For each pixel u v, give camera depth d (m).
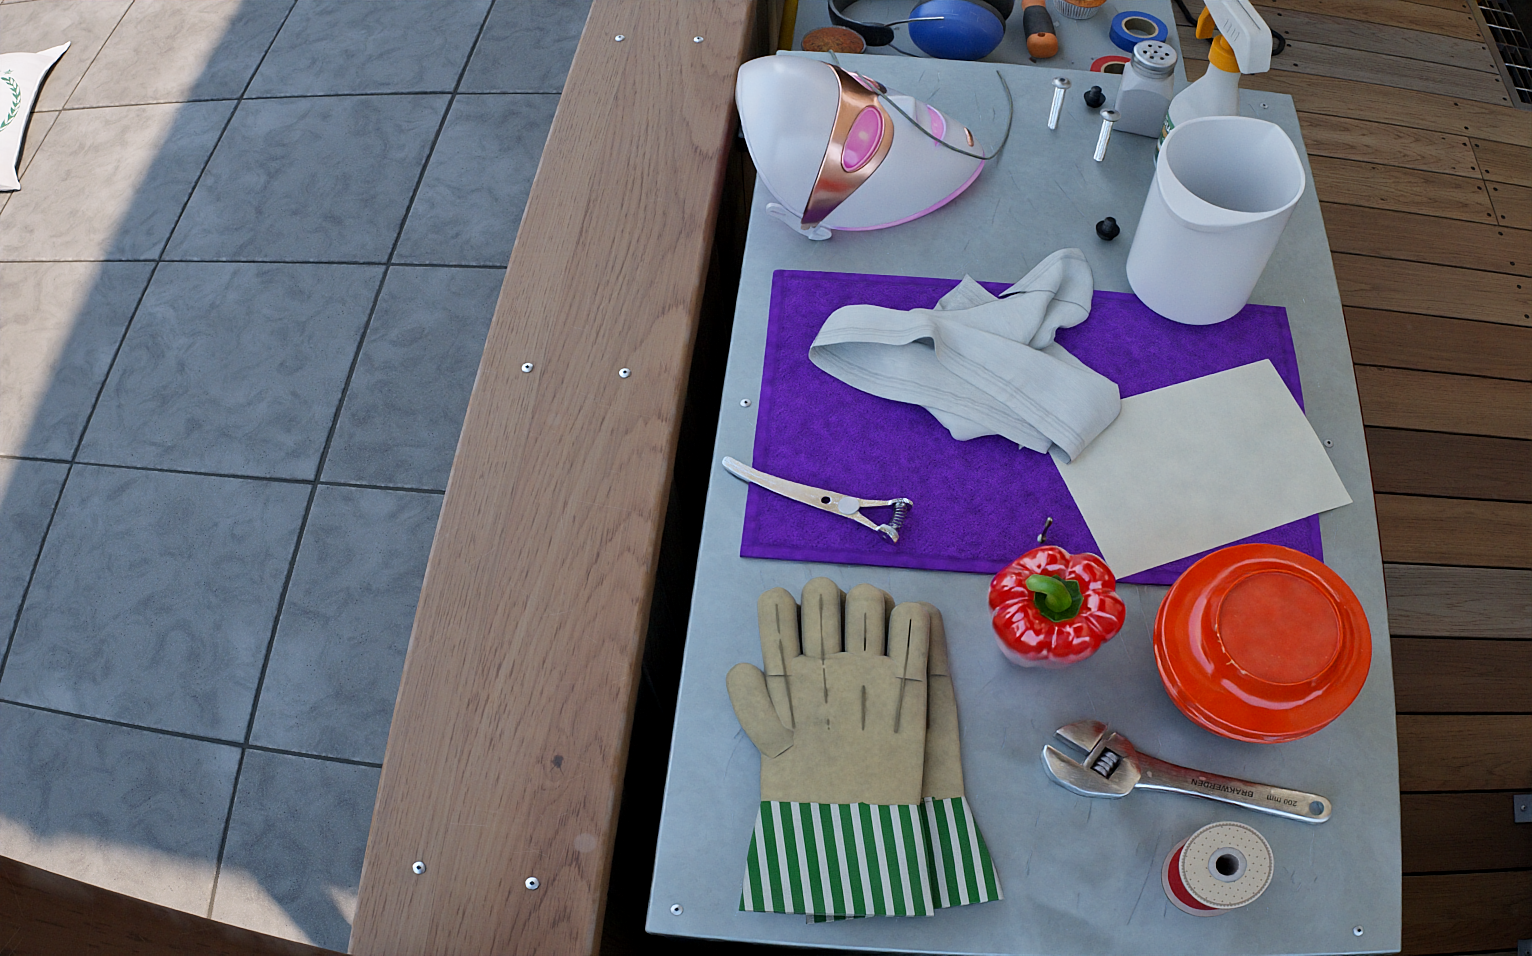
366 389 2.159
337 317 2.244
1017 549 0.897
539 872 0.771
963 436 0.932
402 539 2.007
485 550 0.891
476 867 0.773
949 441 0.944
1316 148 2.409
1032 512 0.912
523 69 2.571
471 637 0.857
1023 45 1.291
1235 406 0.953
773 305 1.013
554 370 0.968
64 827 1.748
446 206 2.373
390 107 2.531
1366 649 0.768
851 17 1.319
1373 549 0.890
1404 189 2.352
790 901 0.746
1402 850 1.679
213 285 2.298
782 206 1.017
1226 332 0.990
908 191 1.034
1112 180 1.083
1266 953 0.741
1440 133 2.440
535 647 0.852
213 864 1.724
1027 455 0.936
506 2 2.698
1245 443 0.935
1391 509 1.978
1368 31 2.616
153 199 2.431
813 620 0.847
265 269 2.313
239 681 1.881
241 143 2.502
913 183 1.032
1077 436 0.923
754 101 0.984
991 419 0.929
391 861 0.775
